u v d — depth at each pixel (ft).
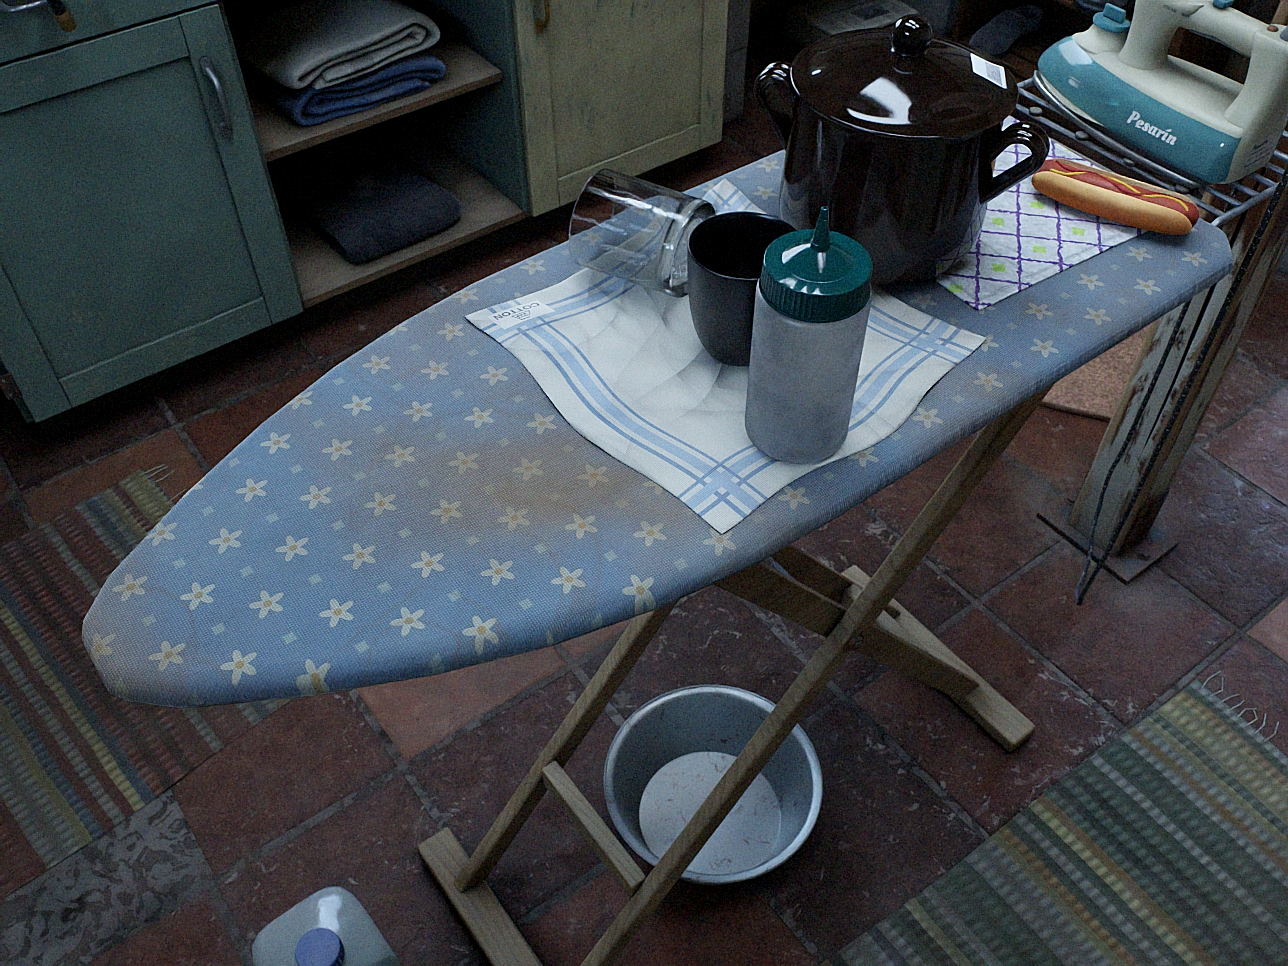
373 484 2.650
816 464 2.687
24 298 6.023
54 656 5.765
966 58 2.924
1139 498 5.833
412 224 7.508
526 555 2.504
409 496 2.624
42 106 5.502
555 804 5.229
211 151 6.174
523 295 3.131
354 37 6.627
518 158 7.555
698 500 2.610
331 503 2.610
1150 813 5.175
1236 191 4.518
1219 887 4.934
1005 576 6.131
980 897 4.910
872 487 2.690
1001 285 3.150
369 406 2.830
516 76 7.148
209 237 6.476
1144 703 5.584
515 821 4.718
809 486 2.644
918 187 2.864
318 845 5.094
